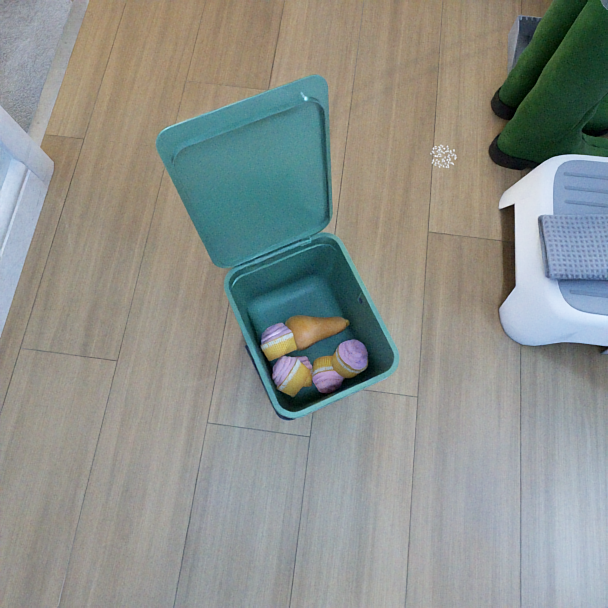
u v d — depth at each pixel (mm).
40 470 745
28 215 836
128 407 773
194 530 723
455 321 818
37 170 845
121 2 1009
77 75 955
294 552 715
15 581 702
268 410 773
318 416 771
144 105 936
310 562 712
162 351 799
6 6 1004
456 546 720
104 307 820
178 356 797
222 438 761
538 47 767
